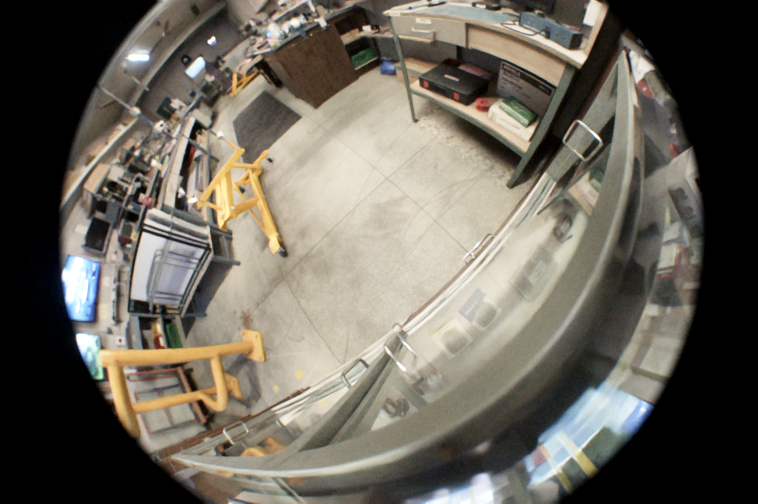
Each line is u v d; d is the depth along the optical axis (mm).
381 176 1133
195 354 564
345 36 1098
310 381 892
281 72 1178
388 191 1093
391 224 1034
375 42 1269
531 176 889
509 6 325
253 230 1319
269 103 1990
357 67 1451
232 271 1284
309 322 999
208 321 1251
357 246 1050
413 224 1003
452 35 404
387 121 1259
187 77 3000
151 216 592
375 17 950
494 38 318
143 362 248
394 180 1103
